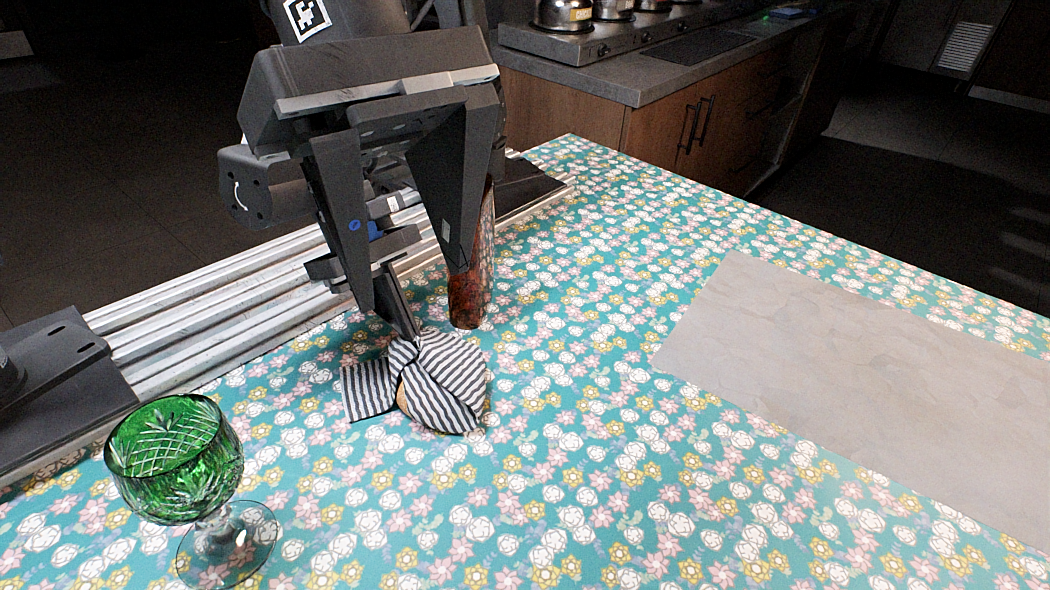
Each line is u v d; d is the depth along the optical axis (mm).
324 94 207
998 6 4140
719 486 501
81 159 2832
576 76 1480
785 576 439
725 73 1800
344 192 224
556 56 1512
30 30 3955
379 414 545
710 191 965
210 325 613
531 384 586
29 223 2348
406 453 511
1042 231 2765
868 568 448
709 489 498
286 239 726
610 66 1534
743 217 898
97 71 3891
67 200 2511
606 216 877
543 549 446
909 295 750
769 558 450
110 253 2210
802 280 765
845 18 2656
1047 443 560
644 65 1559
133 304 615
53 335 543
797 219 2729
